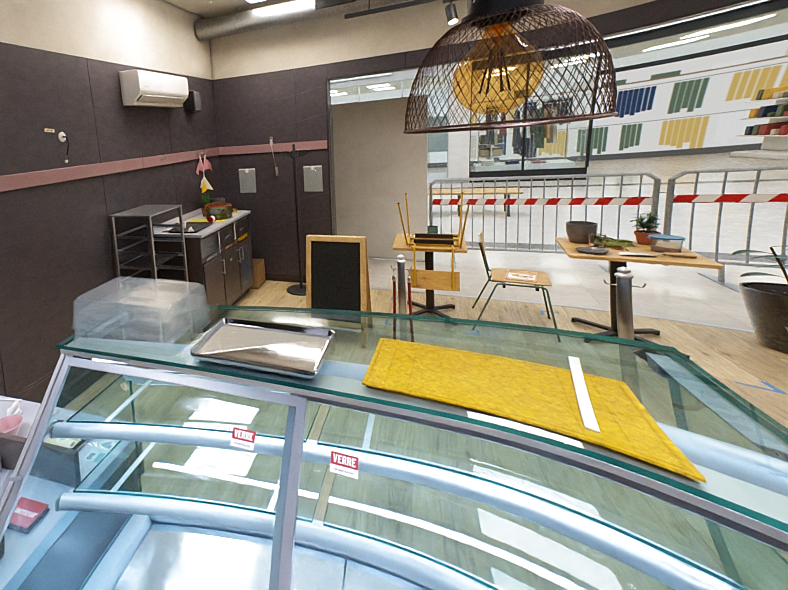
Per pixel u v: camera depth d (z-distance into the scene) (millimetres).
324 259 4115
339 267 4057
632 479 746
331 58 5073
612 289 3958
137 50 4291
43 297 3276
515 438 791
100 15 3839
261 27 5008
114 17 4000
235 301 5159
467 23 608
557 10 548
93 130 3737
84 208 3637
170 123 4798
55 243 3371
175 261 4437
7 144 3015
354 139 6280
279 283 5714
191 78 5215
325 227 5434
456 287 4057
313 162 5355
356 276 3994
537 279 4070
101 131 3824
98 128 3791
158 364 1083
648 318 4381
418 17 4670
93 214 3730
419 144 5962
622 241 4054
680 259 3632
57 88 3401
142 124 4346
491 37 545
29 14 3194
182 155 4983
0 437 1461
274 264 5797
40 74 3264
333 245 4085
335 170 6459
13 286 3054
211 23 5172
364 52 4925
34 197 3203
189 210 5154
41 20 3284
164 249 4467
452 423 826
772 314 3954
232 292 4912
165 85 4341
